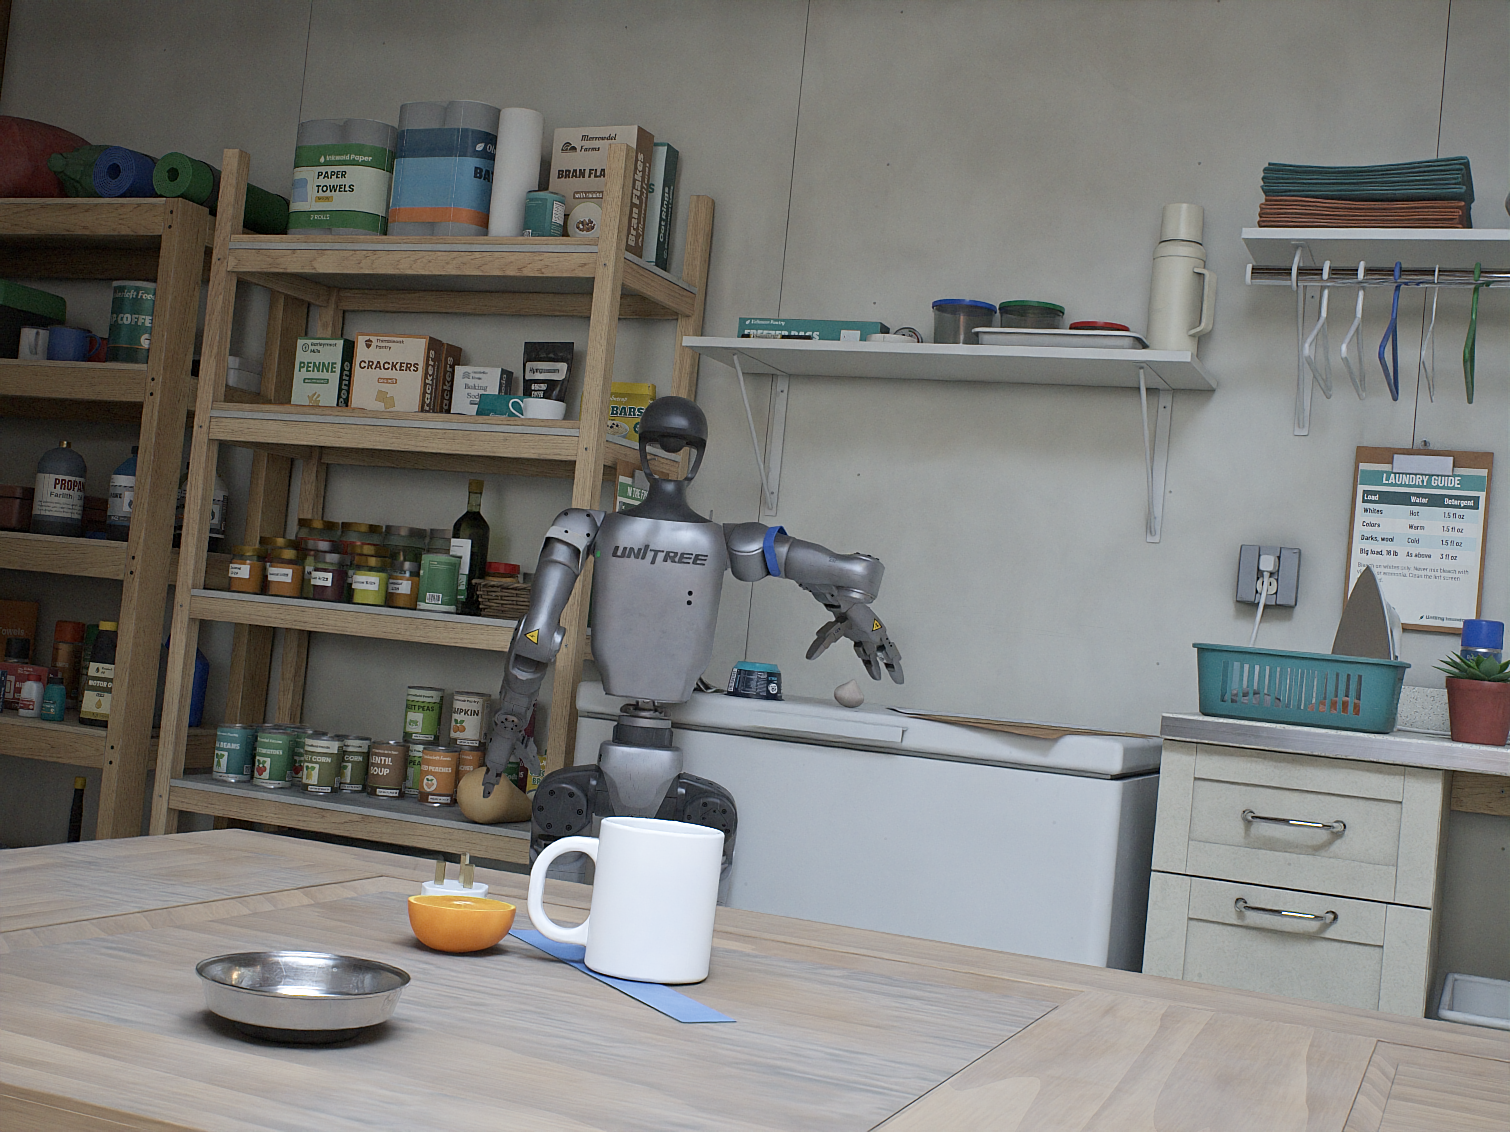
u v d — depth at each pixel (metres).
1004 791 2.850
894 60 3.638
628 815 2.875
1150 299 3.317
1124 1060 1.037
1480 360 3.185
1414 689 3.155
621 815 2.879
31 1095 0.769
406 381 3.755
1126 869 2.886
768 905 2.984
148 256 4.238
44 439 4.392
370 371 3.781
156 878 1.339
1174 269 3.277
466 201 3.569
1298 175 3.052
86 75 4.425
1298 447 3.290
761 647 3.655
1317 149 3.315
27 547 3.781
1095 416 3.434
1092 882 2.789
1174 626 3.351
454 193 3.570
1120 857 2.832
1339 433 3.265
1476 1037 1.217
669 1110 0.872
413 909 1.204
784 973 1.260
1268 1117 0.933
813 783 2.970
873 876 2.920
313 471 4.017
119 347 3.742
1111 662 3.389
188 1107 0.763
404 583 3.668
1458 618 3.155
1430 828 2.621
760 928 1.381
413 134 3.618
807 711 2.980
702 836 1.183
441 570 3.482
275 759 3.650
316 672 4.051
